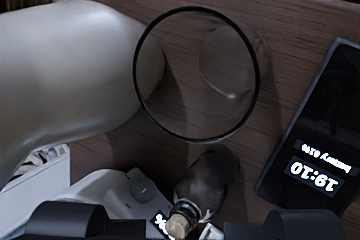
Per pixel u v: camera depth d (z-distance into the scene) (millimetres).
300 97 205
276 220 83
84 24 160
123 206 244
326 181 206
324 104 190
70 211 80
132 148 301
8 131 118
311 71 196
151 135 282
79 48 151
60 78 140
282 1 190
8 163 126
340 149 195
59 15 155
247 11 203
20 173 1610
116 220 113
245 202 257
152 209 261
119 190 252
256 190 237
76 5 172
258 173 241
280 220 81
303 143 205
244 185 252
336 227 78
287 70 203
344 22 177
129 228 116
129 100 189
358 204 210
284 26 195
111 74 168
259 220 257
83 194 261
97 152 329
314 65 194
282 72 206
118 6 251
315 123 197
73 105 150
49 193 567
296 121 203
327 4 178
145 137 287
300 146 207
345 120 187
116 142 309
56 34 144
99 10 177
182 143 268
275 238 83
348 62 175
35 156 1696
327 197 210
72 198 259
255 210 255
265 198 236
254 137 232
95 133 190
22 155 136
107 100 171
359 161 191
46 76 134
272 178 226
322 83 186
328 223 79
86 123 167
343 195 204
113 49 169
